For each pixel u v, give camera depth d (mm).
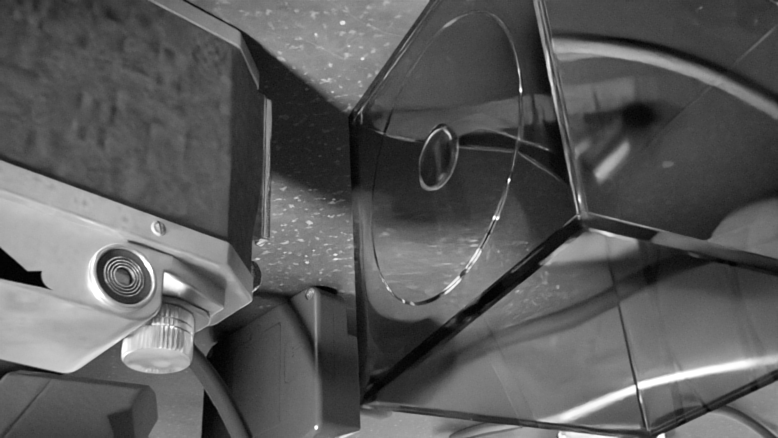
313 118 220
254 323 311
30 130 144
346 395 279
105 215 147
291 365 286
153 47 172
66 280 139
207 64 180
